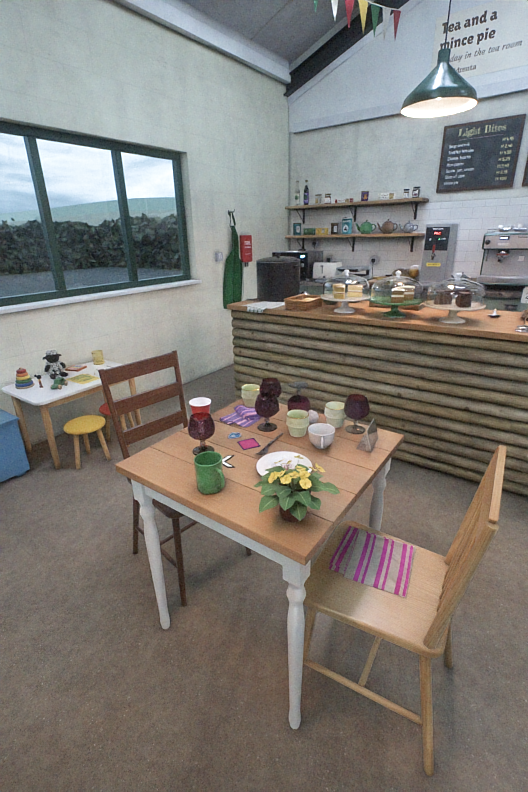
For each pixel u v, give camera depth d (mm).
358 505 2230
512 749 1173
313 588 1168
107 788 1113
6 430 2440
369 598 1131
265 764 1154
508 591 1681
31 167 2700
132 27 2939
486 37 3424
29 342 2800
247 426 1504
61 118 2676
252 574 1798
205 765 1155
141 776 1135
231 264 4233
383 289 3983
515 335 2010
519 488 2254
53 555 1934
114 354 3376
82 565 1871
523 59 3334
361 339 2523
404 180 4138
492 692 1318
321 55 4160
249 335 3040
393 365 2458
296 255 4626
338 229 4694
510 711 1265
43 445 2964
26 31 2422
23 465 2567
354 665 1411
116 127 2994
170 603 1666
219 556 1903
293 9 3660
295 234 4850
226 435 1446
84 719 1273
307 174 4710
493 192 3739
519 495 2279
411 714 1104
